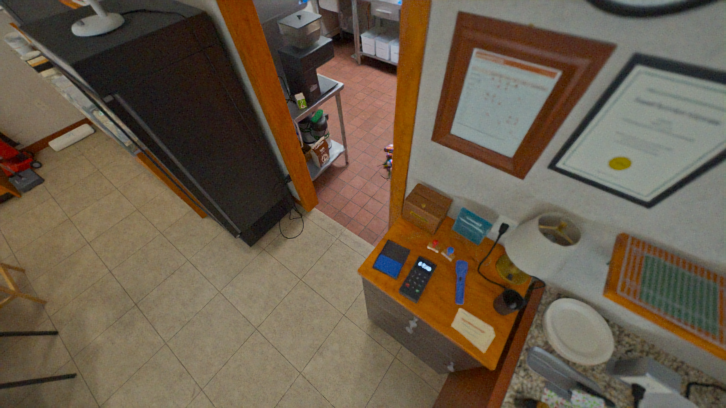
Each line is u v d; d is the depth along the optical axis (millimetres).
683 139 532
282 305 1991
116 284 2136
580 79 547
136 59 1083
